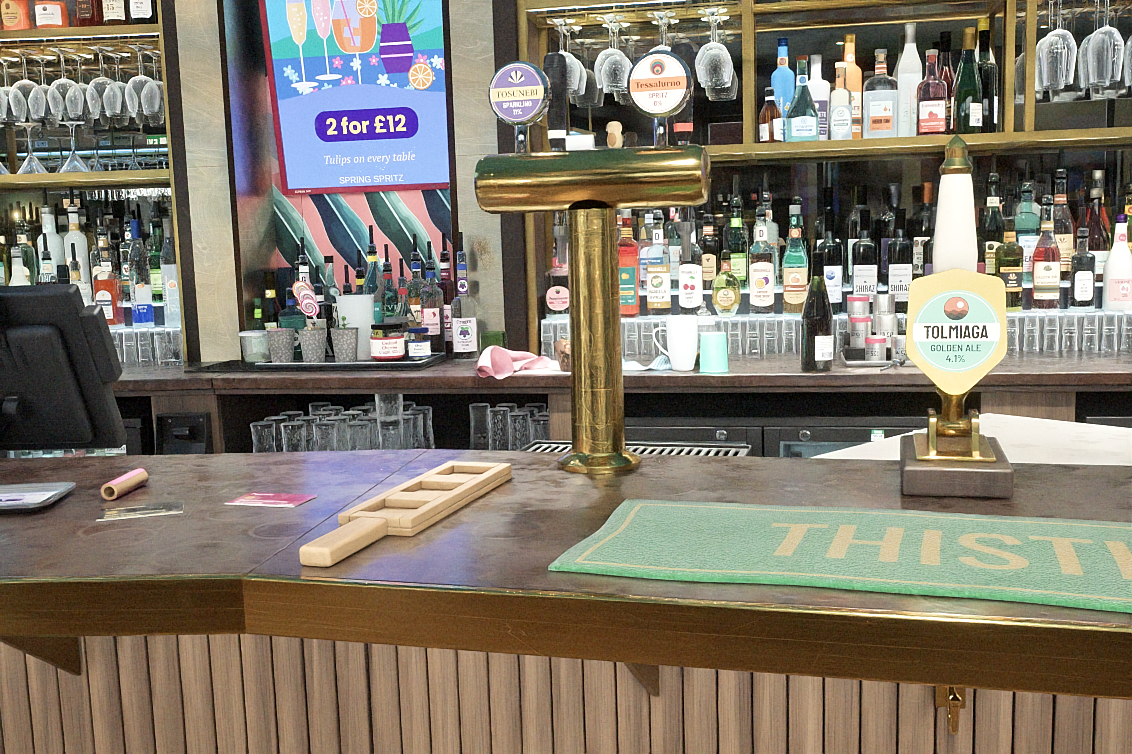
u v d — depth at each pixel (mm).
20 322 1735
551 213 3605
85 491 1305
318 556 968
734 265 3390
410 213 3733
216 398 3122
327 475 1354
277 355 3229
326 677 1259
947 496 1155
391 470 1372
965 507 1108
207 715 1273
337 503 1207
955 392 1193
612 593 877
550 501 1187
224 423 3175
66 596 959
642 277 3454
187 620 957
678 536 1024
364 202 3758
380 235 3763
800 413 2883
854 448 2068
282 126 3648
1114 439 2079
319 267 3819
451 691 1233
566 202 1308
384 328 3171
